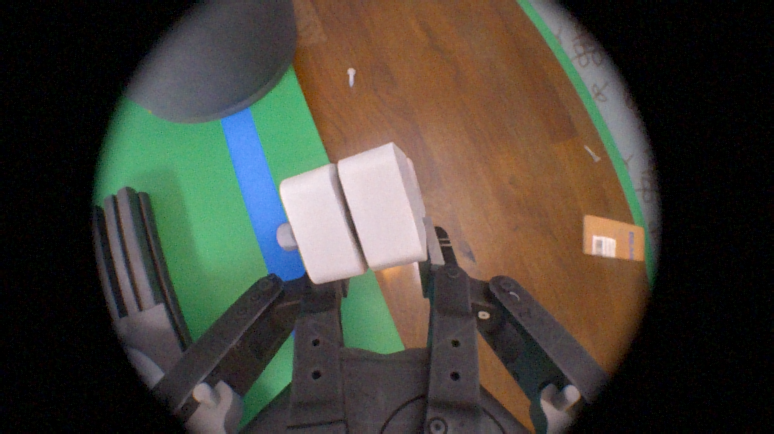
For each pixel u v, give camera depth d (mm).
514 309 77
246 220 282
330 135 304
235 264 274
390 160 69
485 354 289
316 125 304
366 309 284
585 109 360
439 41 343
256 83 273
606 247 325
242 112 299
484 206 314
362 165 71
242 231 280
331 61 319
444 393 54
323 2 332
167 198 274
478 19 359
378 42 331
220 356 66
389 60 329
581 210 332
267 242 281
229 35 193
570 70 372
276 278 90
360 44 327
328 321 71
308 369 59
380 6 341
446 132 323
